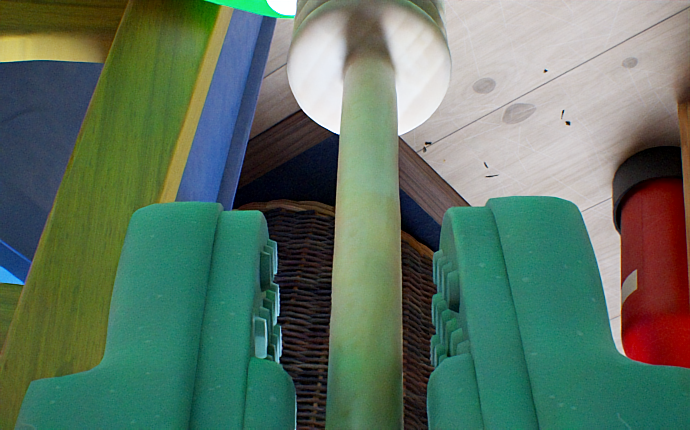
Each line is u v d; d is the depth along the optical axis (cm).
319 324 151.5
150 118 46.3
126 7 49.3
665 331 132.2
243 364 8.2
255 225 9.7
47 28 50.7
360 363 10.8
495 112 148.6
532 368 8.0
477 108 148.5
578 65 141.9
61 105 84.6
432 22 15.8
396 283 12.0
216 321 8.6
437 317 10.3
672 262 137.1
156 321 8.6
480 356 8.2
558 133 149.5
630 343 135.3
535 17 138.1
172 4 49.5
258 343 8.8
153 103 46.7
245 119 118.2
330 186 159.5
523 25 139.1
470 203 159.7
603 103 145.3
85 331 41.3
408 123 16.4
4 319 42.9
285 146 155.4
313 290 149.7
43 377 40.2
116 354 8.3
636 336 134.3
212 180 105.1
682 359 131.4
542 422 7.5
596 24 137.5
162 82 47.3
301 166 157.7
